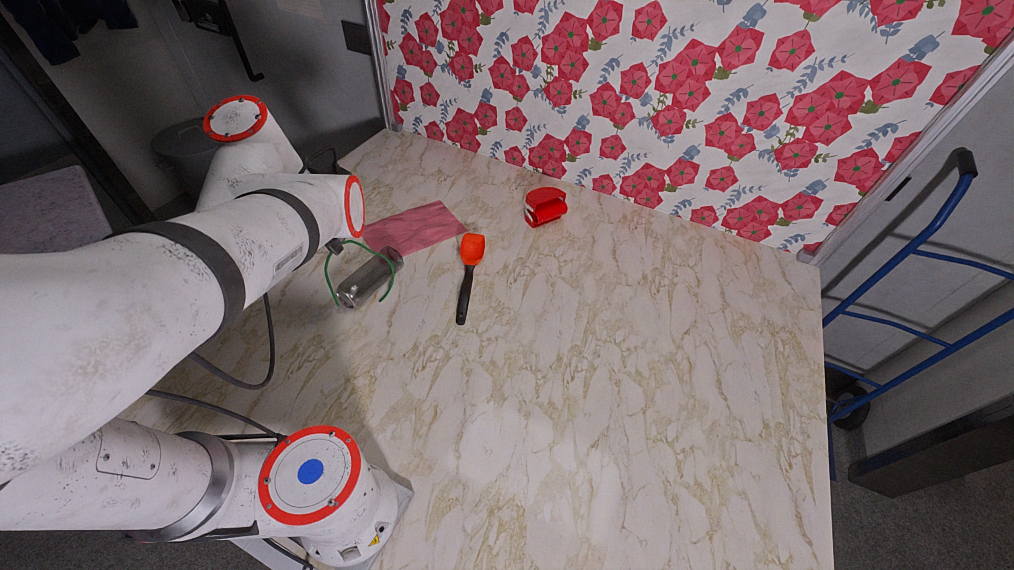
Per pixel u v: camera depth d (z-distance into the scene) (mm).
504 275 1025
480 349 880
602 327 938
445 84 1257
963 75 768
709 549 661
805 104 903
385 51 1269
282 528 479
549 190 1140
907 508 1604
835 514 1574
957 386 1355
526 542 652
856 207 988
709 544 666
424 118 1380
